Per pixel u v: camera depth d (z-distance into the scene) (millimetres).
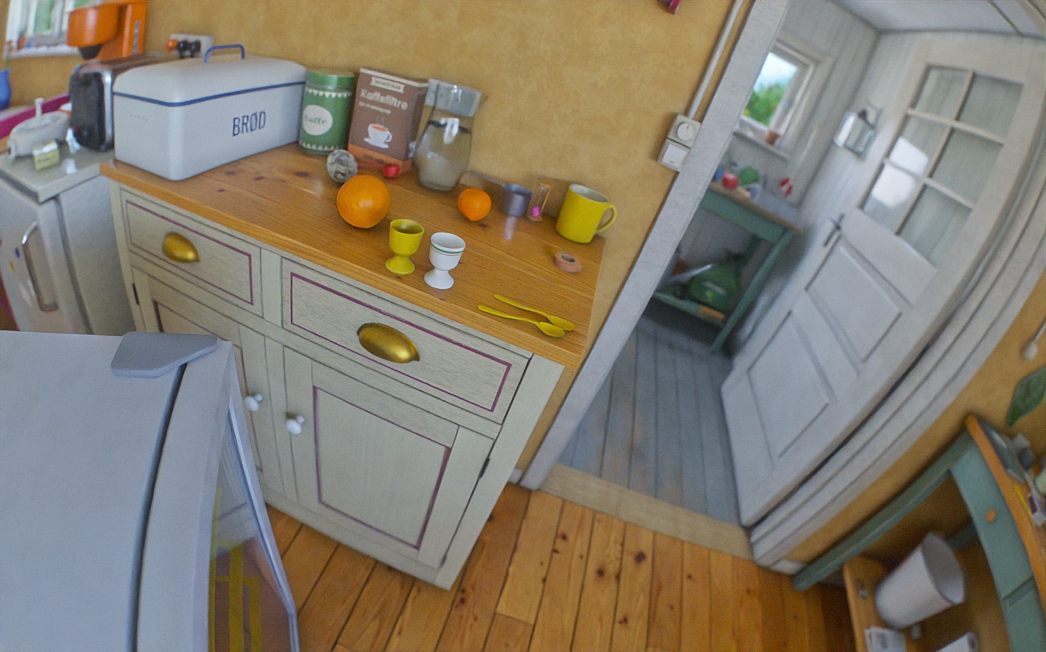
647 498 1506
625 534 1363
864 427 1128
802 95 1941
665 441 1773
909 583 944
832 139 1987
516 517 1308
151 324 795
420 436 742
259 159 745
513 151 863
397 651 899
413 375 654
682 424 1891
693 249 2574
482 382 628
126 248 690
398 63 808
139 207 621
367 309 608
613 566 1256
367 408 728
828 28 1668
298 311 646
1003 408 815
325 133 807
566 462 1539
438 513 853
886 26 1445
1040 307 642
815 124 1978
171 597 212
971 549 1006
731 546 1422
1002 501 636
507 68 773
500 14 716
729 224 2431
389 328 614
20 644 118
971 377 804
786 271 2182
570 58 737
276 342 702
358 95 792
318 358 693
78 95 549
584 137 815
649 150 797
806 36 1737
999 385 790
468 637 979
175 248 619
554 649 1008
